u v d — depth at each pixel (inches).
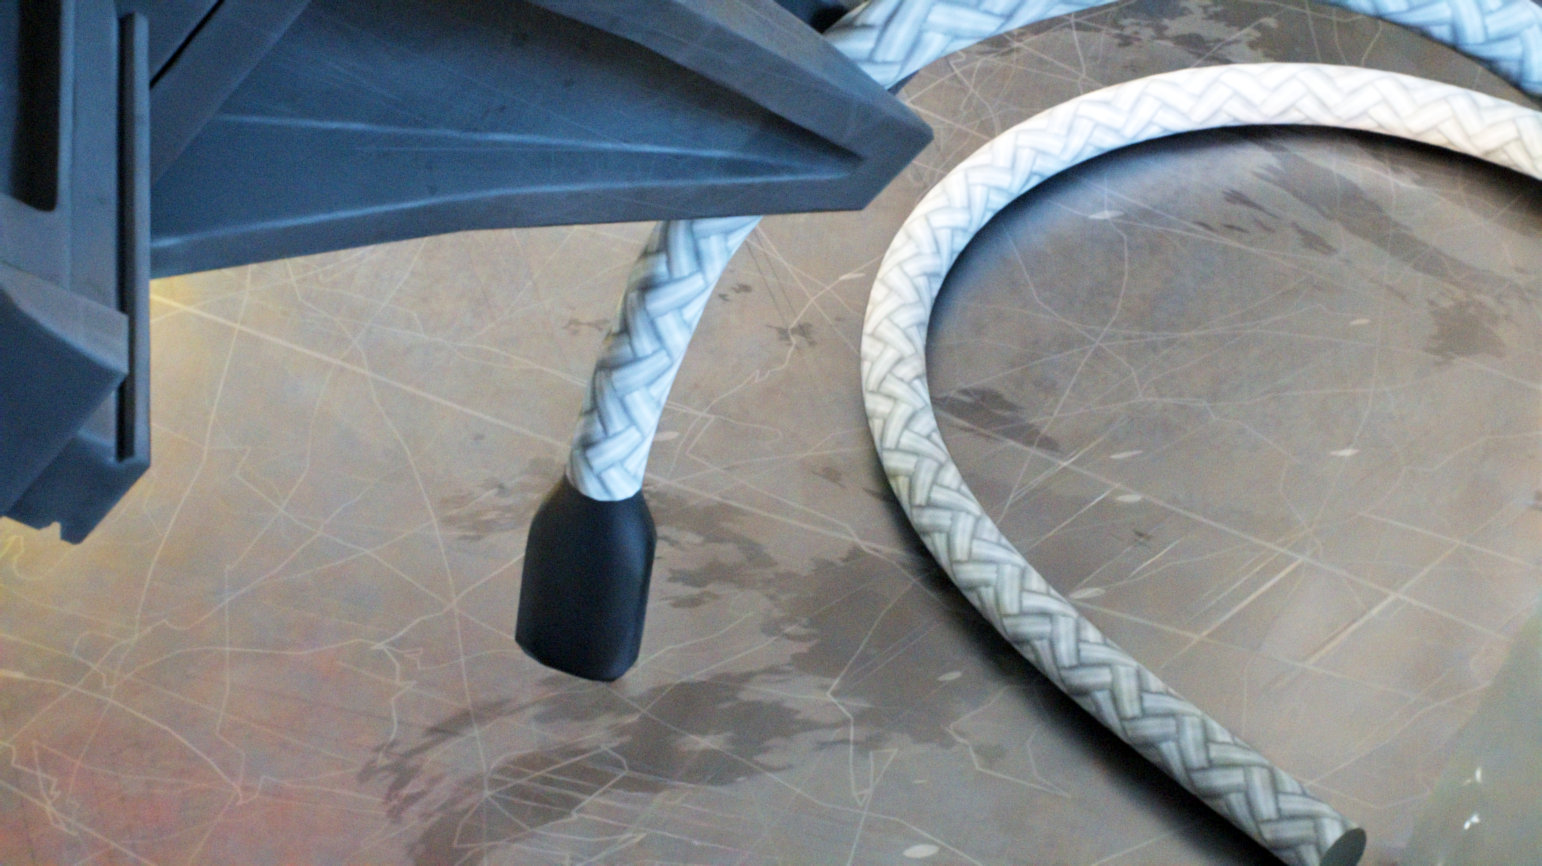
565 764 16.05
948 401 17.65
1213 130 19.08
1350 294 18.09
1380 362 17.72
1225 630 16.46
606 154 13.07
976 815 15.73
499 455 17.51
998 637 16.49
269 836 15.82
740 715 16.22
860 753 16.02
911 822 15.72
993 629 16.53
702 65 12.60
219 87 11.07
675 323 13.97
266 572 17.00
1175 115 18.88
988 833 15.66
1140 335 17.94
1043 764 15.93
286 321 18.30
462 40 12.56
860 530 17.03
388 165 12.67
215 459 17.58
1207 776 15.52
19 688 16.53
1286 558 16.78
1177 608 16.58
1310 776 15.81
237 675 16.53
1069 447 17.38
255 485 17.44
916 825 15.71
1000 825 15.69
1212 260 18.32
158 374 18.05
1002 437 17.45
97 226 10.12
